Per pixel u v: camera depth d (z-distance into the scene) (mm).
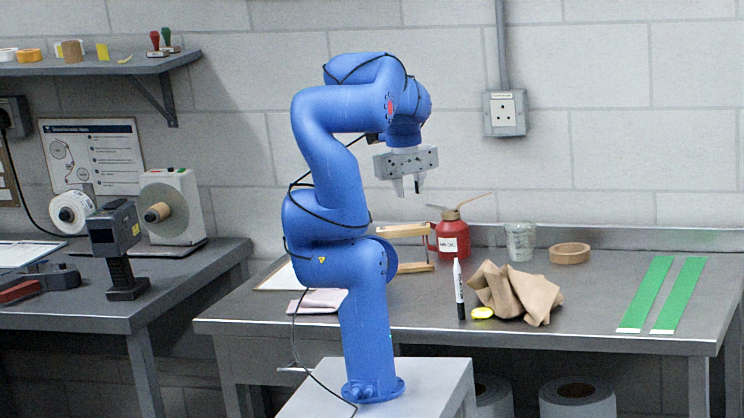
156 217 3318
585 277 3023
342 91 2284
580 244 3173
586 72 3065
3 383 3913
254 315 2933
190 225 3385
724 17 2928
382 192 3338
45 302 3115
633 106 3069
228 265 3395
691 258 3094
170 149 3452
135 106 3427
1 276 3179
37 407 3949
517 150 3192
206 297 3558
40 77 3467
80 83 3442
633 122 3085
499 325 2775
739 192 3087
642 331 2689
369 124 2285
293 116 2285
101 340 3715
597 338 2686
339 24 3180
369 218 2409
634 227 3158
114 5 3321
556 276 3043
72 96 3465
